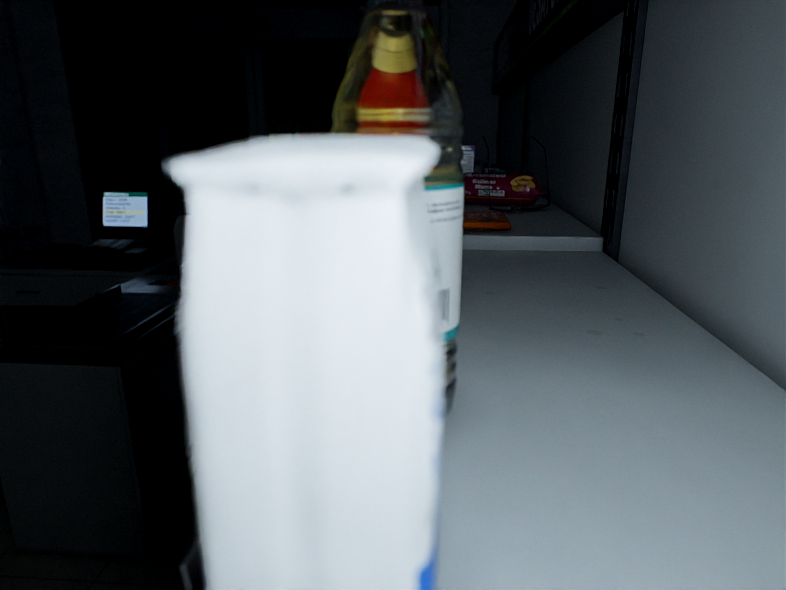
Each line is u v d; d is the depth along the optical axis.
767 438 0.313
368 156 0.110
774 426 0.326
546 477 0.278
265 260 0.112
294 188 0.114
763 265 0.425
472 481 0.274
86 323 2.372
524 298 0.577
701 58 0.537
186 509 2.522
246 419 0.119
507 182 1.115
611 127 0.824
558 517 0.249
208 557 0.132
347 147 0.118
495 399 0.359
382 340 0.113
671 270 0.595
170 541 2.326
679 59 0.588
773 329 0.410
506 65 1.896
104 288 3.283
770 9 0.425
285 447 0.120
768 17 0.427
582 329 0.486
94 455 2.116
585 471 0.283
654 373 0.397
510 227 0.849
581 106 1.011
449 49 3.284
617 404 0.352
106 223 3.470
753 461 0.291
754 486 0.271
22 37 3.472
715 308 0.497
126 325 2.347
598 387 0.375
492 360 0.420
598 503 0.258
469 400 0.357
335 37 3.272
